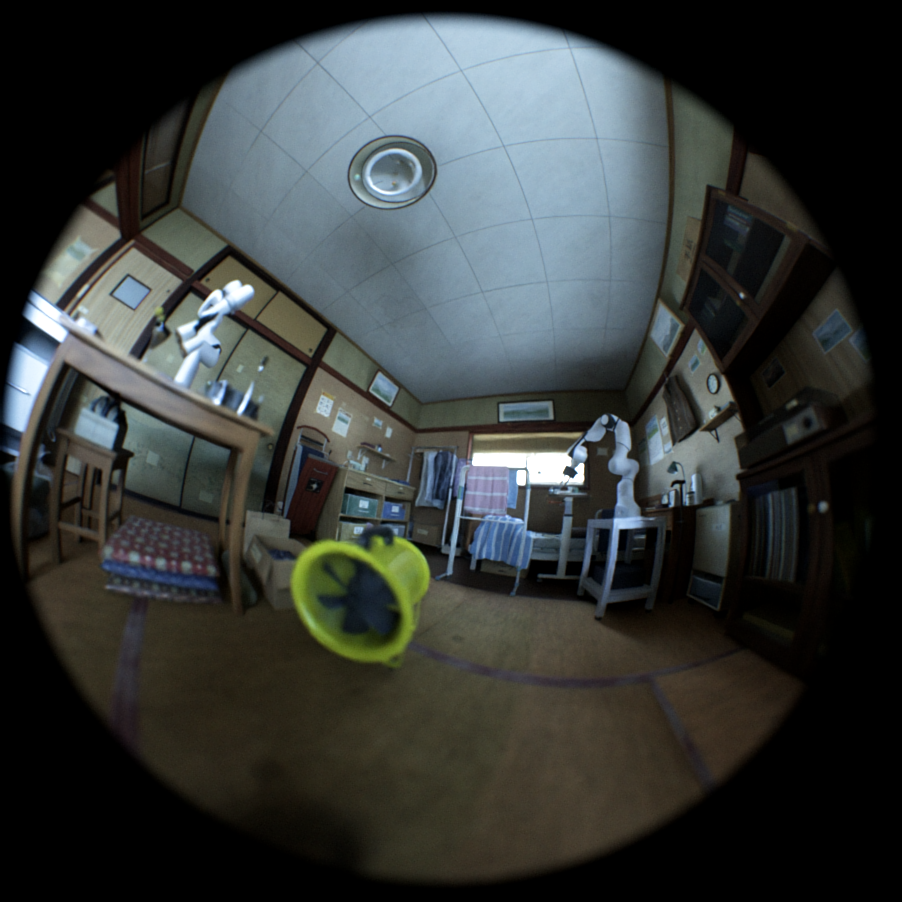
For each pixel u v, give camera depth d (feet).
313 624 1.304
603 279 3.295
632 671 0.691
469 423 10.861
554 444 8.621
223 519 2.051
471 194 2.128
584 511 7.113
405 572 1.911
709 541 1.301
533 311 5.308
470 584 4.481
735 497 1.139
